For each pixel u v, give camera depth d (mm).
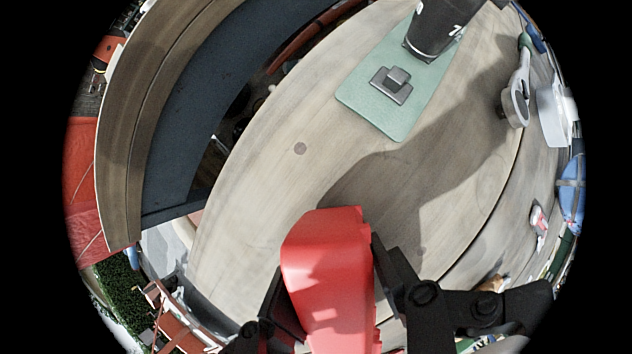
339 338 52
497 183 96
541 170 75
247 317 150
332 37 104
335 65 107
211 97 169
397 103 98
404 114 100
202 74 128
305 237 61
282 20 150
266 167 122
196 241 144
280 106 116
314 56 108
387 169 111
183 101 130
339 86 104
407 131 101
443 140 102
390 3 89
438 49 69
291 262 53
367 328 52
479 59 82
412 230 112
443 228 109
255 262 134
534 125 72
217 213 134
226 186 129
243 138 122
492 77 82
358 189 115
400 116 101
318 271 51
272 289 61
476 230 103
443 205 107
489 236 101
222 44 118
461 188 103
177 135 153
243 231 131
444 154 103
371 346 56
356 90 103
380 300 122
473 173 100
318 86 111
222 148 978
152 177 140
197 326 828
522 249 89
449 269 115
